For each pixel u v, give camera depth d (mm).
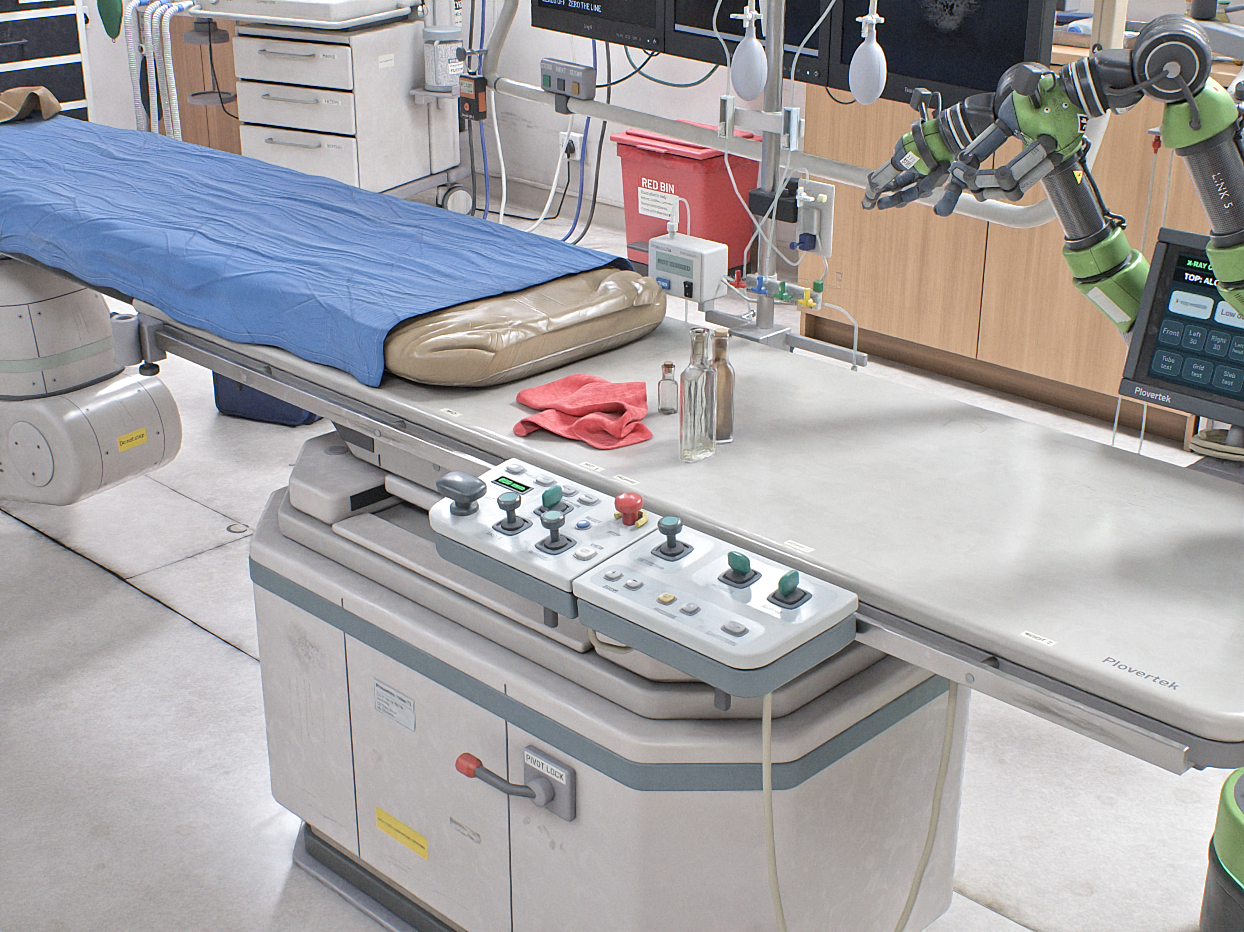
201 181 2859
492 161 6312
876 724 2013
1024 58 2518
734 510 1825
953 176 1707
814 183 2282
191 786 2759
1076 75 1659
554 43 5913
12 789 2751
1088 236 2057
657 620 1610
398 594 2221
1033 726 2933
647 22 3196
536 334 2185
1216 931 2303
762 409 2106
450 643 2104
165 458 3433
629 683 1938
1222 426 4048
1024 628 1579
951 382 4538
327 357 2241
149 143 3152
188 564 3514
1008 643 1567
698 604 1626
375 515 2361
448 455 2034
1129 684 1489
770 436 2022
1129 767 2815
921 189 2157
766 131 2315
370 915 2444
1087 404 4301
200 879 2532
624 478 1904
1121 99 1643
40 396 3280
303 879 2532
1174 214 3924
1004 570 1691
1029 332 4285
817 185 2279
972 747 2871
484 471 1993
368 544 2252
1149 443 4138
